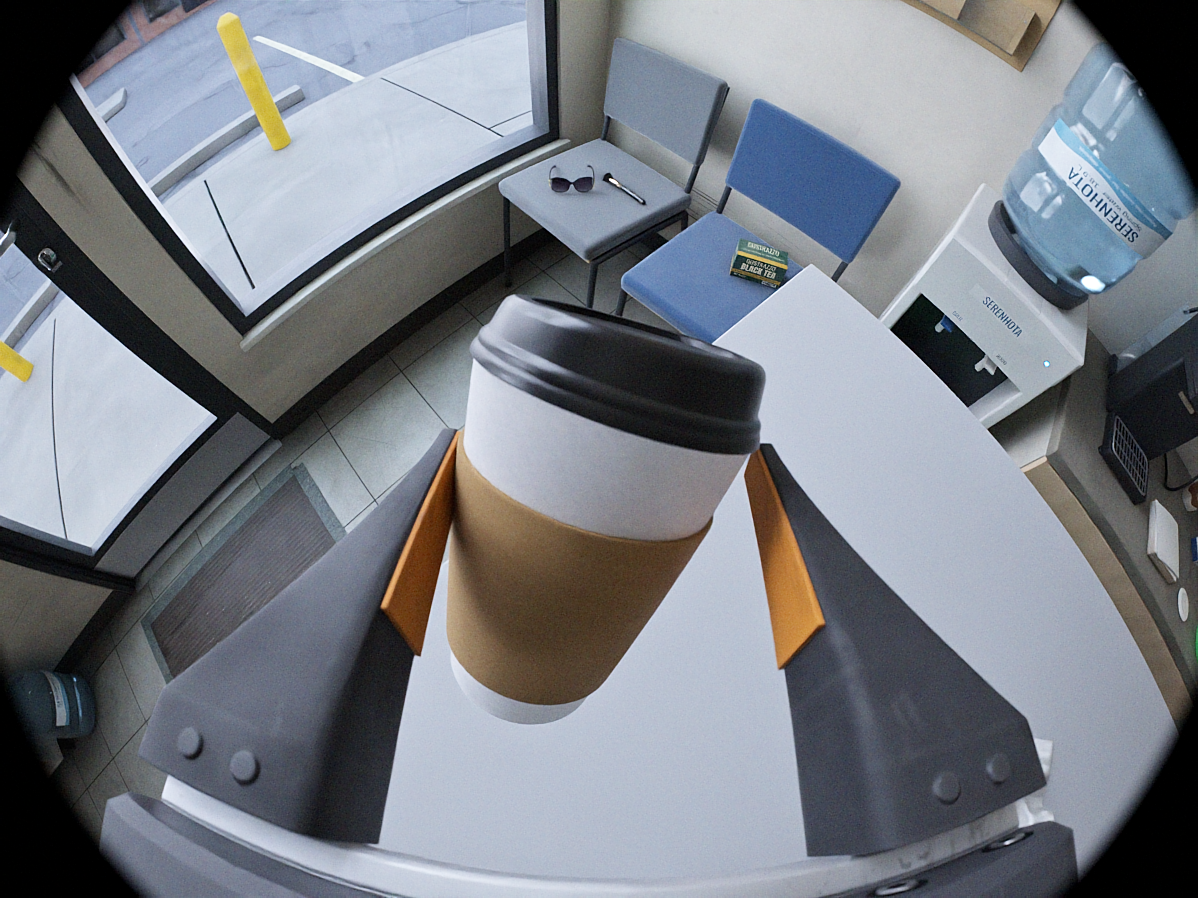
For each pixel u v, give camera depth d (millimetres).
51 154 323
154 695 982
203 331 889
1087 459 514
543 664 94
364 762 52
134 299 672
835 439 452
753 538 409
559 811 310
